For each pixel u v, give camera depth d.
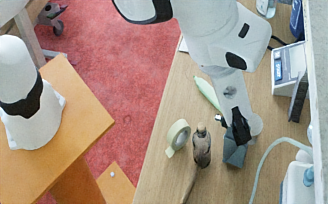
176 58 0.791
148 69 1.924
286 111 0.720
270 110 0.718
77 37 2.040
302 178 0.513
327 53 0.276
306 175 0.495
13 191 0.637
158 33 2.132
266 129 0.685
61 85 0.841
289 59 0.761
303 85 0.628
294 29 0.871
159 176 0.594
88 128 0.767
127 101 1.760
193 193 0.581
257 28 0.397
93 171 1.476
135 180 1.477
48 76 0.856
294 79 0.717
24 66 0.616
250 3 0.962
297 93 0.644
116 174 1.470
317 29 0.296
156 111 1.739
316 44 0.282
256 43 0.385
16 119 0.652
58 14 1.882
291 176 0.517
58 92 0.825
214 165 0.621
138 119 1.694
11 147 0.694
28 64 0.632
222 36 0.386
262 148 0.655
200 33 0.376
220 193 0.586
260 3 0.898
